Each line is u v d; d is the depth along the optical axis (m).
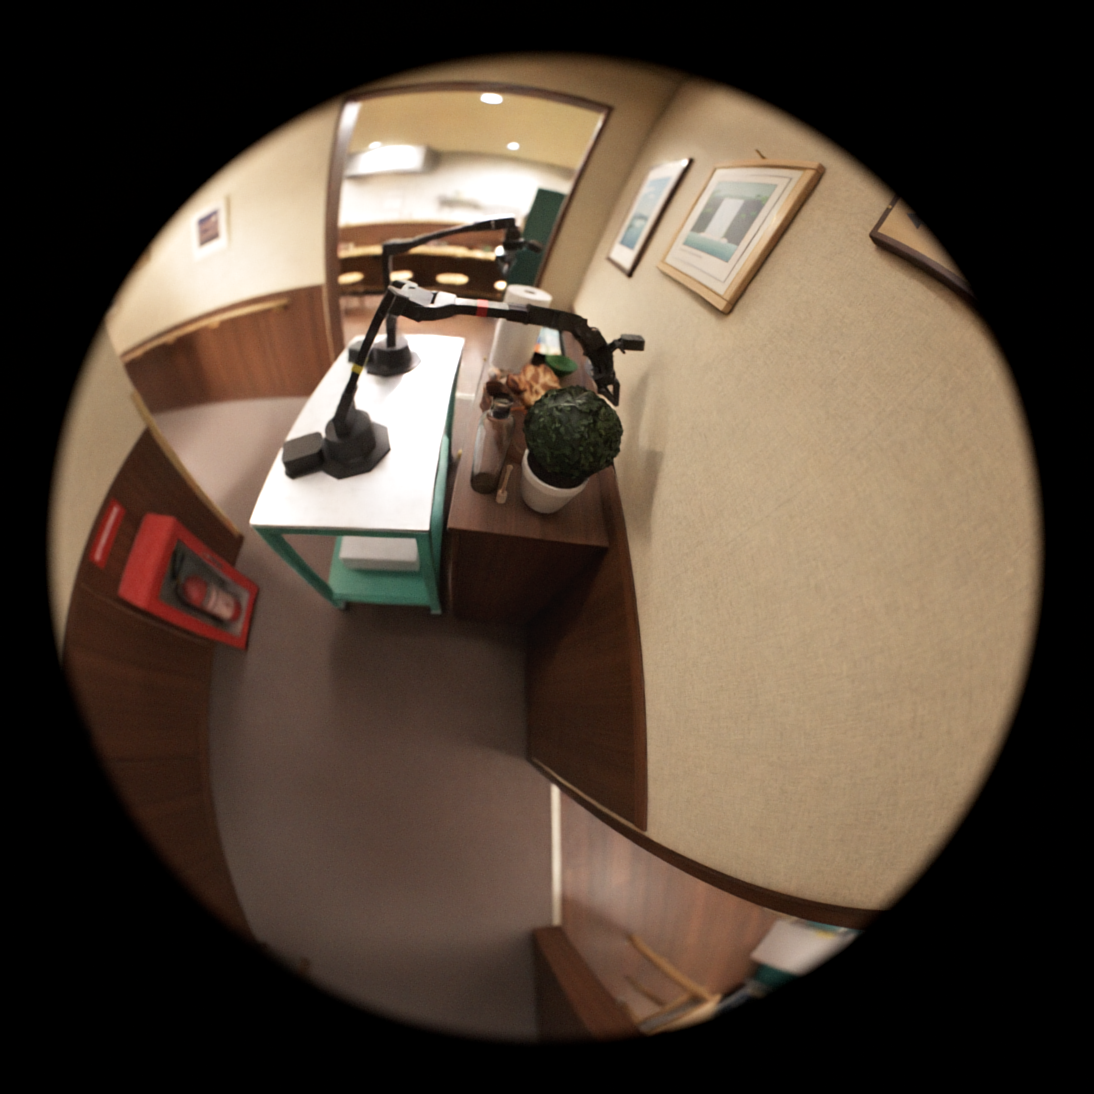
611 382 0.523
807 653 0.210
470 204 2.628
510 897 0.710
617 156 0.471
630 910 0.730
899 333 0.083
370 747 0.921
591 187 0.650
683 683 0.384
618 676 0.557
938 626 0.080
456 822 0.869
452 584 0.920
